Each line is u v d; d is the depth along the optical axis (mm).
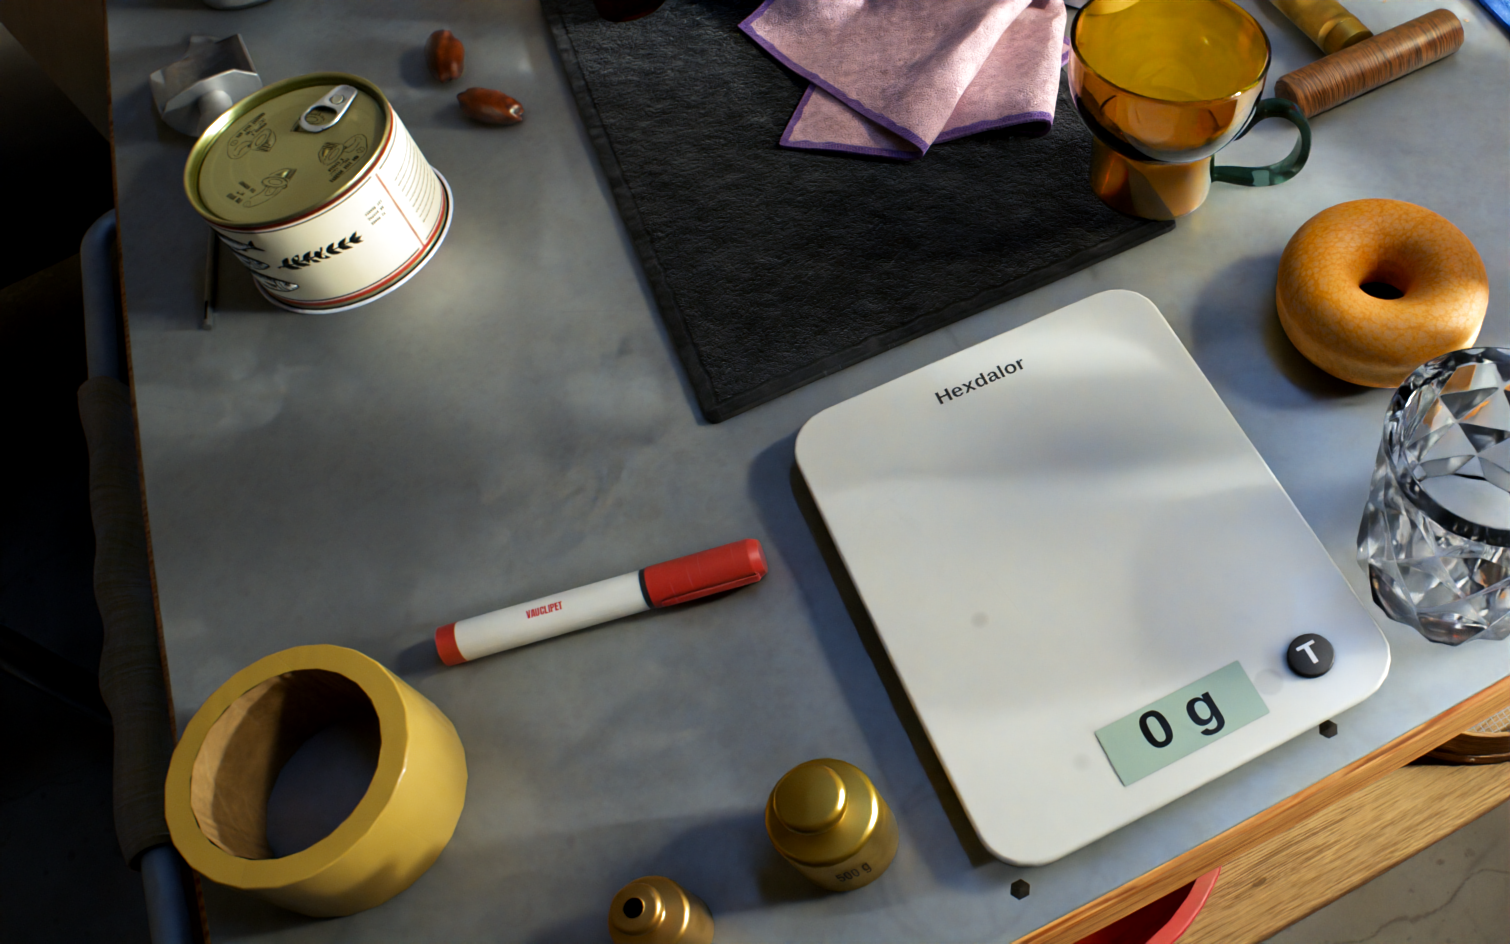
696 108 685
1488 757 1107
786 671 520
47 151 1116
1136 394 570
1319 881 1070
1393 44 679
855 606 535
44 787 1312
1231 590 520
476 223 648
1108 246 632
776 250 631
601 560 546
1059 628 511
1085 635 510
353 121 605
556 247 639
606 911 467
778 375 592
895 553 529
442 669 518
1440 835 1091
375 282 618
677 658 522
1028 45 693
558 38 717
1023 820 471
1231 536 533
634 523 555
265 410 587
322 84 620
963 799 475
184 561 543
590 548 549
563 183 663
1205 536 533
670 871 476
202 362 602
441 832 473
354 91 612
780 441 578
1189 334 609
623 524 555
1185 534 534
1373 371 572
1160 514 539
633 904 428
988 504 541
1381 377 574
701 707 511
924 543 531
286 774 492
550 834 482
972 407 566
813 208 646
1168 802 477
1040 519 537
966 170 658
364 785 491
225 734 461
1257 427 582
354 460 572
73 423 1572
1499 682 519
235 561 543
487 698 511
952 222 640
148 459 572
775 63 703
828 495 543
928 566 526
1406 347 562
